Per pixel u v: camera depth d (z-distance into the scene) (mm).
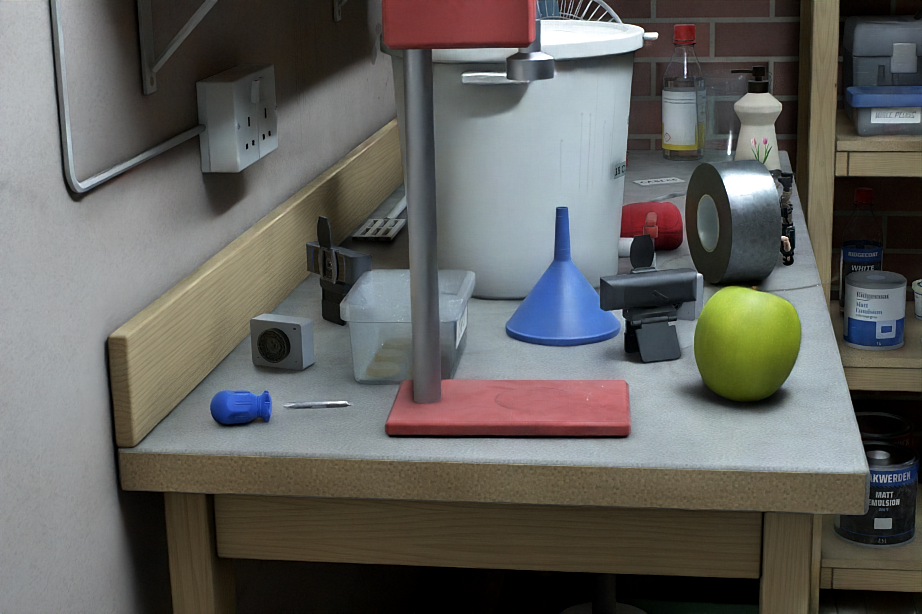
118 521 1335
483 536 1326
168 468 1316
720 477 1248
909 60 2849
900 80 2868
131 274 1357
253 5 1704
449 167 1727
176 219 1470
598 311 1600
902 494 2954
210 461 1309
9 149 1116
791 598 1286
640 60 3154
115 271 1320
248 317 1634
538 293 1605
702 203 1811
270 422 1374
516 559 1327
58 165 1201
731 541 1295
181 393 1429
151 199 1403
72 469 1236
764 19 3099
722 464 1250
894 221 3160
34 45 1154
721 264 1767
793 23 3093
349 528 1342
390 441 1320
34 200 1159
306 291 1813
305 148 1933
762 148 2303
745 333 1359
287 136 1850
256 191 1728
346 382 1479
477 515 1322
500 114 1687
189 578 1362
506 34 1271
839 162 2755
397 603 2557
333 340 1616
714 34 3120
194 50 1513
